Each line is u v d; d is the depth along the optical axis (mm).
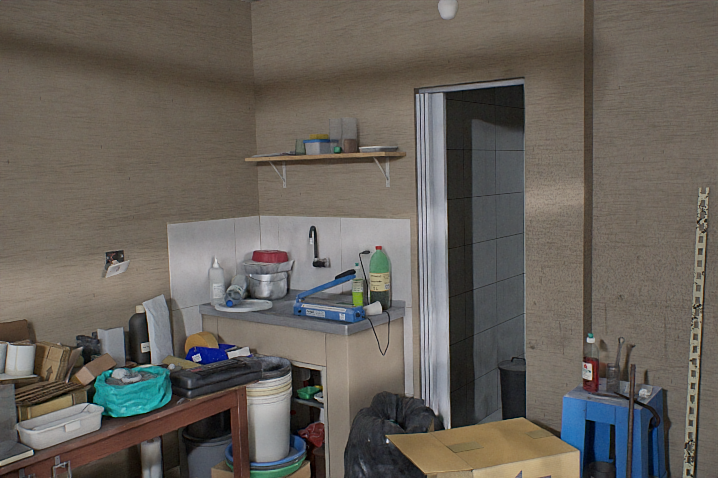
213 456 3639
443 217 3626
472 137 4501
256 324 3721
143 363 3568
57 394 2693
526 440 2726
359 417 3236
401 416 3297
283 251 4133
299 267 4168
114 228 3521
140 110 3618
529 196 3280
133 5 3562
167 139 3760
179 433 3888
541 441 2713
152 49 3663
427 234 3639
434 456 2576
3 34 3048
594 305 3268
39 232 3210
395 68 3649
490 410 4853
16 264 3130
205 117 3963
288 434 3504
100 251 3463
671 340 3080
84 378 2969
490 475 2500
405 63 3610
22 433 2494
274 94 4165
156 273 3734
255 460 3421
